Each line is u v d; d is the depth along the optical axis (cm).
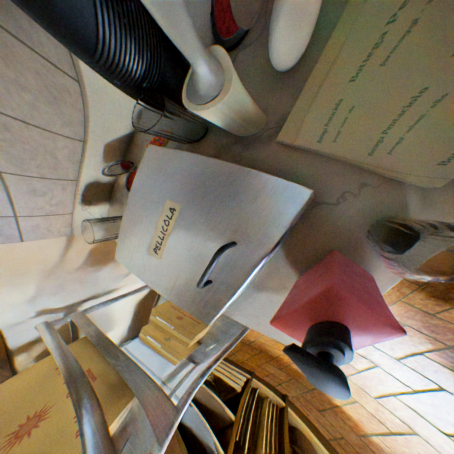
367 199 19.7
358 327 11.6
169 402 36.1
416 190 16.8
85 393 30.9
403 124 15.1
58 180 30.6
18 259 34.2
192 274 27.3
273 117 21.8
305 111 18.5
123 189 39.8
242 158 25.8
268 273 28.5
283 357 139.9
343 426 129.1
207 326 75.5
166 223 27.1
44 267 39.7
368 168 17.7
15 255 33.4
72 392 31.0
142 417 42.5
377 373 105.8
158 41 18.8
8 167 25.2
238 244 22.7
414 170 15.5
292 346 9.5
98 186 37.8
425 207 16.8
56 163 28.6
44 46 23.1
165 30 11.1
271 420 137.7
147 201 28.1
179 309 81.3
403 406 105.0
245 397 137.1
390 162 16.2
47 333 37.0
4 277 34.6
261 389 150.5
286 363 140.1
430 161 14.9
